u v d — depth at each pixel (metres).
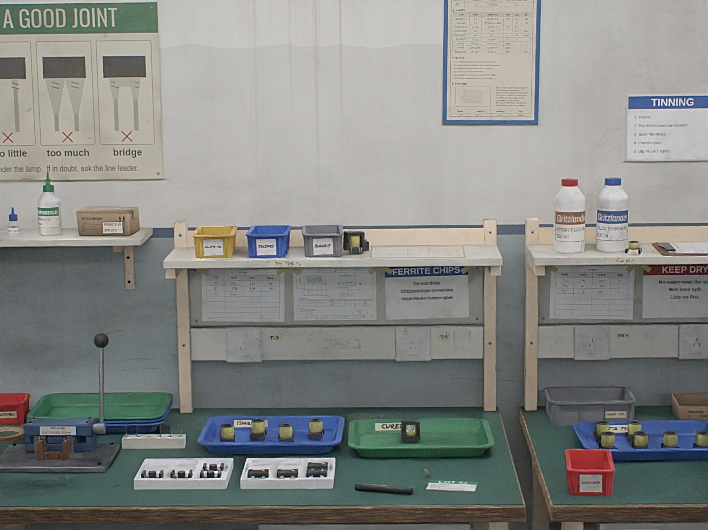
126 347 3.699
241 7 3.549
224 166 3.615
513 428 3.710
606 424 3.349
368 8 3.542
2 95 3.594
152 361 3.703
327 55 3.563
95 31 3.562
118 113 3.594
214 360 3.699
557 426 3.506
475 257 3.397
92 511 2.976
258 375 3.703
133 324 3.688
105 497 3.039
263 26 3.555
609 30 3.537
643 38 3.538
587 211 3.612
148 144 3.606
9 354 3.709
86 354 3.704
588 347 3.606
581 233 3.434
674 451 3.211
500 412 3.704
